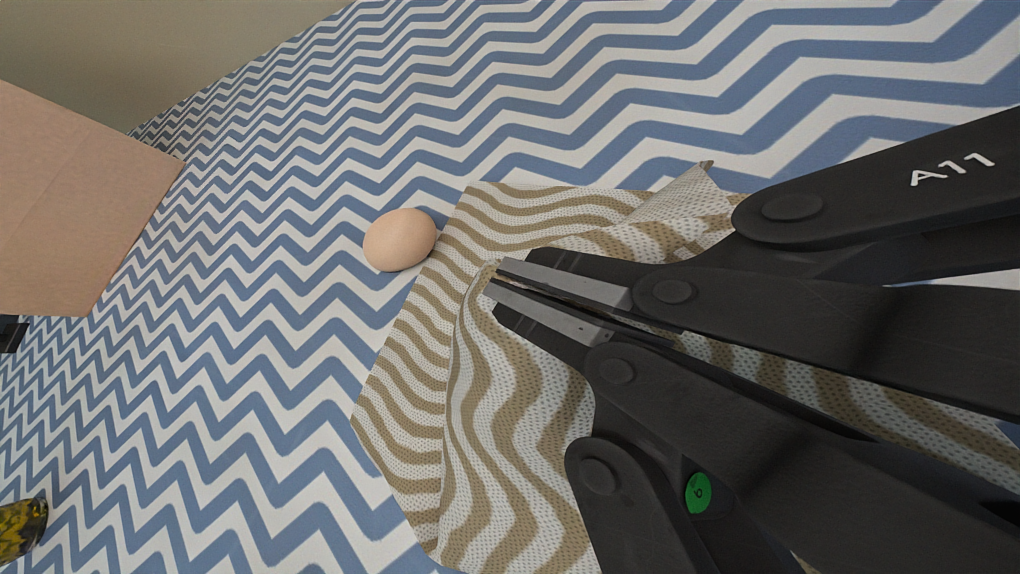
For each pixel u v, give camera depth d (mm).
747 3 178
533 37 242
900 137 129
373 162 272
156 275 373
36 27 443
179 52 482
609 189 172
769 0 173
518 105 224
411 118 271
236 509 204
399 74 303
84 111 607
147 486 249
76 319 429
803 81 152
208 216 369
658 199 116
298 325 240
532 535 111
